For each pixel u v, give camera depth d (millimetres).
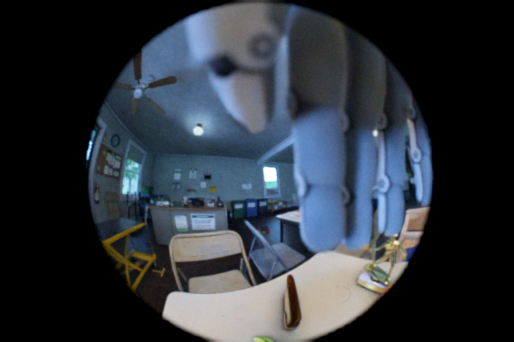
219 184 3709
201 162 3508
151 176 2353
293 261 537
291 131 2391
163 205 1104
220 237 488
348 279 90
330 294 74
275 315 57
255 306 88
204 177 3434
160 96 735
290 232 1914
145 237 793
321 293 90
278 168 5241
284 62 693
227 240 495
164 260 570
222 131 2222
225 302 91
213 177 3645
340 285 86
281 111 1677
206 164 3595
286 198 5126
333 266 172
